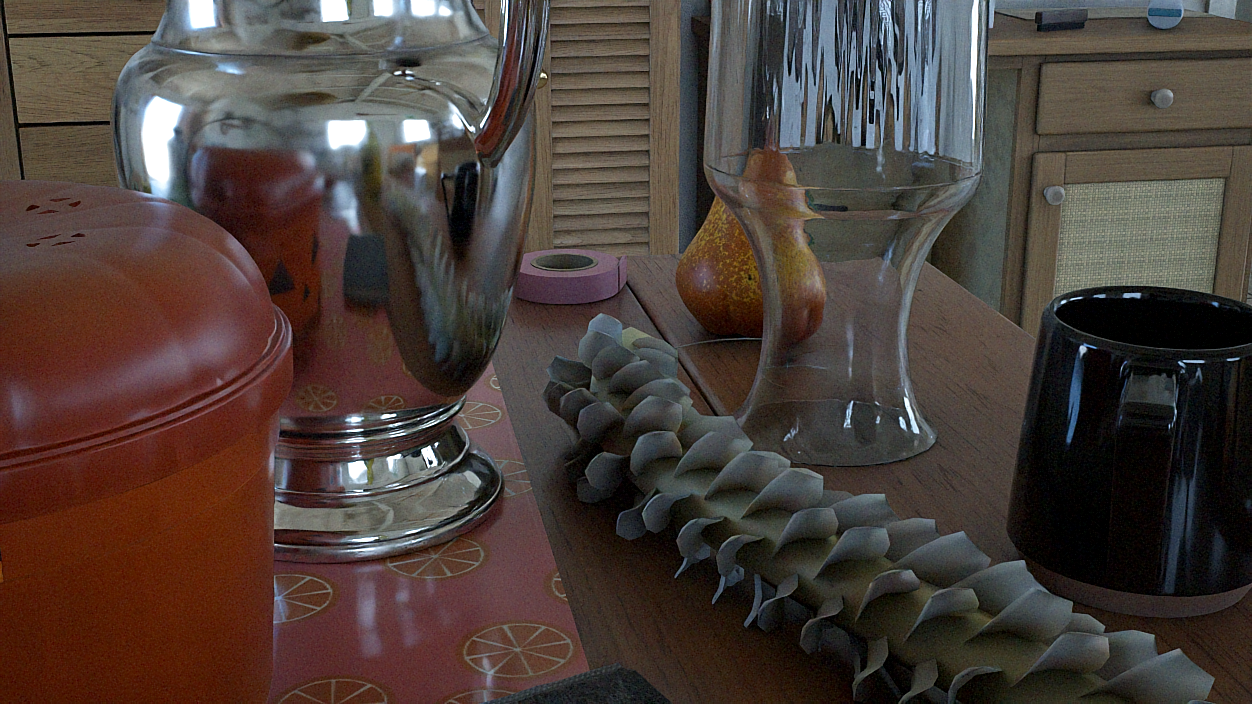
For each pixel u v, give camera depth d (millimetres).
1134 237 2844
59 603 340
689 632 494
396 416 536
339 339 507
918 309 830
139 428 339
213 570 374
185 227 390
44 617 339
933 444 646
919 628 439
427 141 491
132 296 348
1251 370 481
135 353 341
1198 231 2863
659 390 583
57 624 341
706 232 771
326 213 486
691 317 816
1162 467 452
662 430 568
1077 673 404
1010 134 2813
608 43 2546
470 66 508
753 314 757
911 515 579
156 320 349
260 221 486
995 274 2913
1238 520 491
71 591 341
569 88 2550
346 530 538
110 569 346
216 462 366
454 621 499
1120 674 385
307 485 544
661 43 2551
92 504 337
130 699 360
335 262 493
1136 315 543
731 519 510
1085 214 2812
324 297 498
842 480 610
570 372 669
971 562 454
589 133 2578
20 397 323
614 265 855
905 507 585
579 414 576
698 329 796
